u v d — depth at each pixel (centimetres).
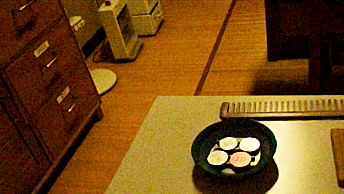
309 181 40.6
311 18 142.2
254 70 220.2
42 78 161.0
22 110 150.4
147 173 45.6
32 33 155.4
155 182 44.2
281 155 44.2
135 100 216.5
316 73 155.9
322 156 43.0
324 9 199.1
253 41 247.6
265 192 40.4
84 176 174.1
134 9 268.5
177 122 52.4
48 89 164.6
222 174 40.2
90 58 268.1
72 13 253.8
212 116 52.1
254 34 255.0
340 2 136.8
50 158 166.5
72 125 181.0
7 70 143.1
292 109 50.4
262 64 224.0
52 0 167.0
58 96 170.8
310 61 153.1
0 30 140.1
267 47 219.7
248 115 50.3
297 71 212.0
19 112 143.8
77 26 210.9
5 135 143.9
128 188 44.2
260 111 50.6
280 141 46.0
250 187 41.2
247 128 46.7
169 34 277.5
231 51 242.3
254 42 246.3
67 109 172.7
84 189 167.6
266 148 43.8
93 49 276.2
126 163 47.6
